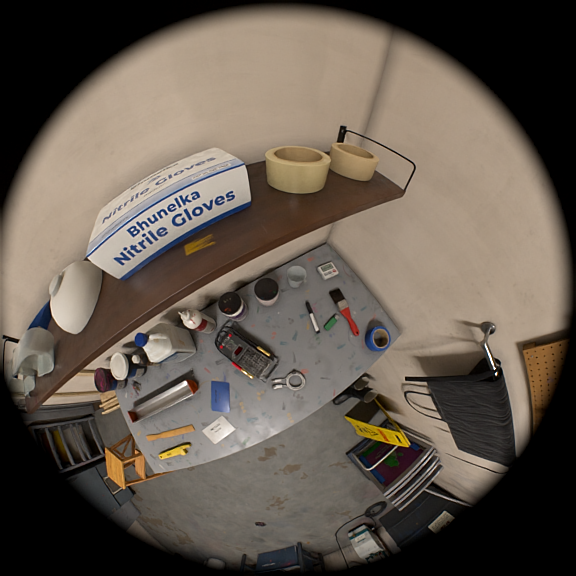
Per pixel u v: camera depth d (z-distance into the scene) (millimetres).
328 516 544
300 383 515
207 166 135
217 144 193
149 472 657
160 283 146
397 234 422
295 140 254
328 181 232
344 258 749
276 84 127
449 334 363
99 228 102
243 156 240
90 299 121
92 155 74
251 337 582
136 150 119
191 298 538
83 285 112
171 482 659
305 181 190
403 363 664
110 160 101
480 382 194
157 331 388
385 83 128
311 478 833
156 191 119
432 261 348
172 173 136
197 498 609
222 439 408
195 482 723
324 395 495
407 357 620
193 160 149
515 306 129
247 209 193
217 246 166
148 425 386
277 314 621
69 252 132
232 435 419
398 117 183
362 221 527
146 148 128
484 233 171
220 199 158
